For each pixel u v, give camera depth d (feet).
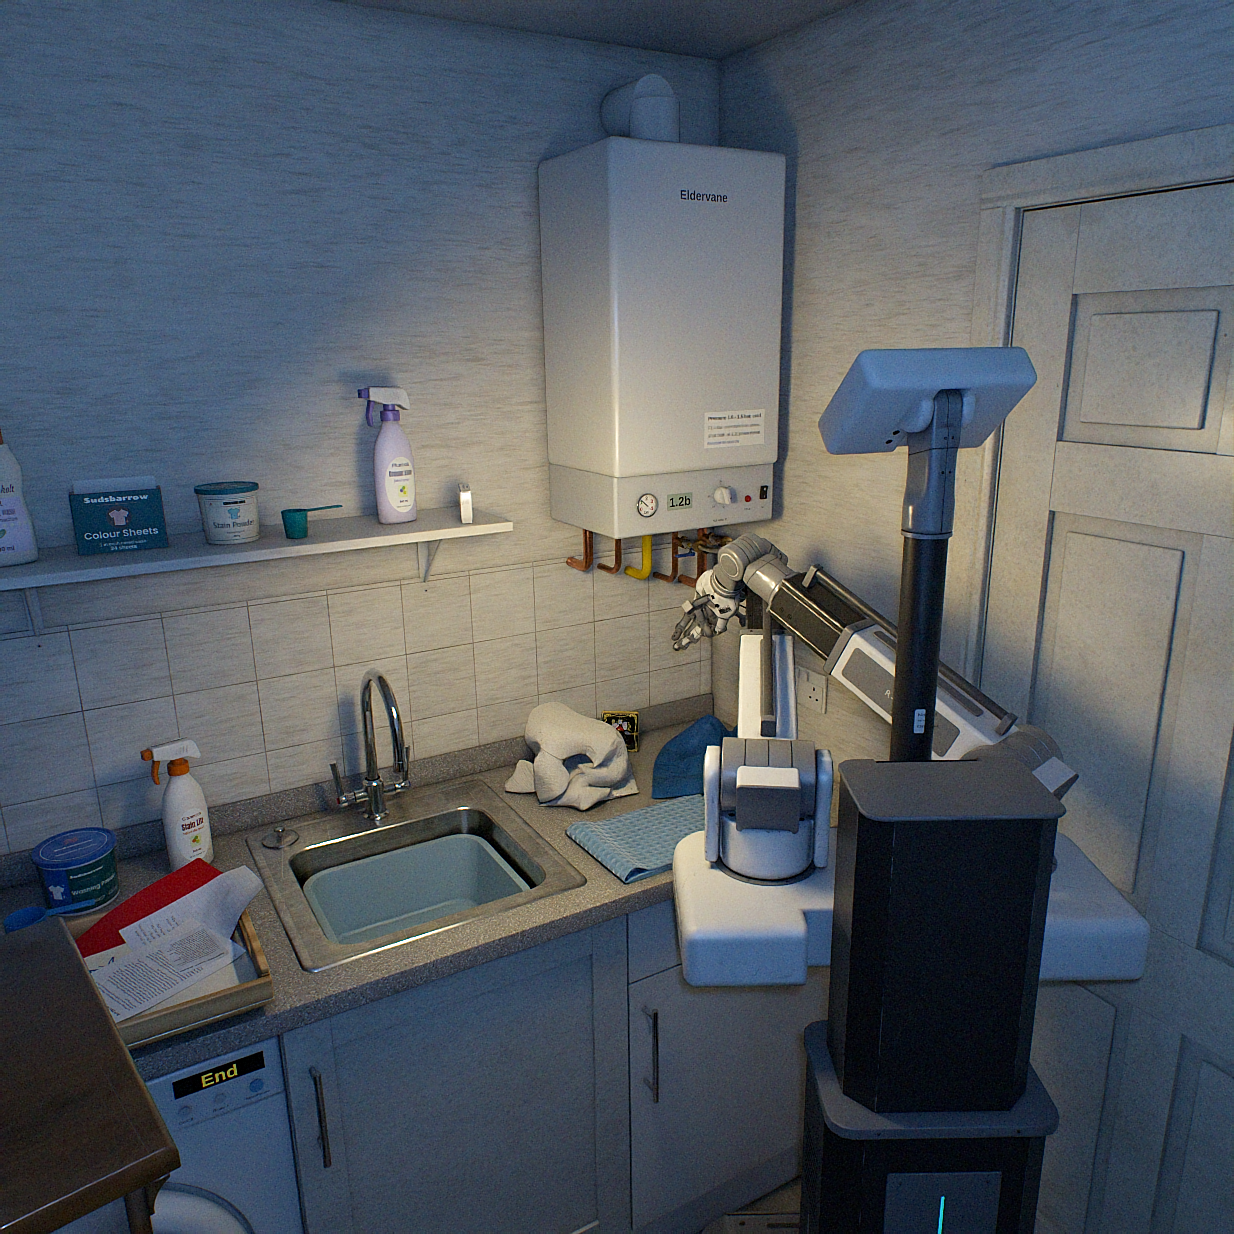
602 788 6.644
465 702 6.986
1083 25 4.579
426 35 5.850
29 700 5.572
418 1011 5.096
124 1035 4.238
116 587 5.687
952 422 3.682
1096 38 4.535
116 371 5.436
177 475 5.714
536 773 6.458
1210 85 4.145
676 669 7.884
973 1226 3.860
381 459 5.863
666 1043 6.093
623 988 5.786
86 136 5.121
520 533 6.924
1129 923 4.063
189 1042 4.412
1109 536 4.904
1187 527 4.514
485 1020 5.360
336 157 5.754
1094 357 4.801
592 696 7.529
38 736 5.638
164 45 5.202
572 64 6.339
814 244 6.326
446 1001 5.170
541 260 6.488
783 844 4.353
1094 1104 5.475
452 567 6.721
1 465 4.865
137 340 5.453
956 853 3.496
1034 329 5.041
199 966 4.777
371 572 6.439
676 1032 6.115
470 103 6.070
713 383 6.276
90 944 4.955
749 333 6.328
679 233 5.904
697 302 6.078
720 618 5.733
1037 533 5.210
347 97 5.710
